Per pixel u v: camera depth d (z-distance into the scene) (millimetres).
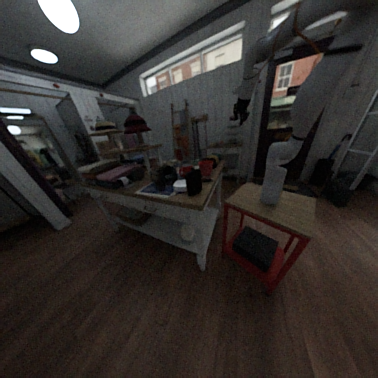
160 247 1143
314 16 228
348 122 1413
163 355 533
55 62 1829
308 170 1867
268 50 359
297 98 327
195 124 2362
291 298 658
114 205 2074
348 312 565
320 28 1154
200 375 471
